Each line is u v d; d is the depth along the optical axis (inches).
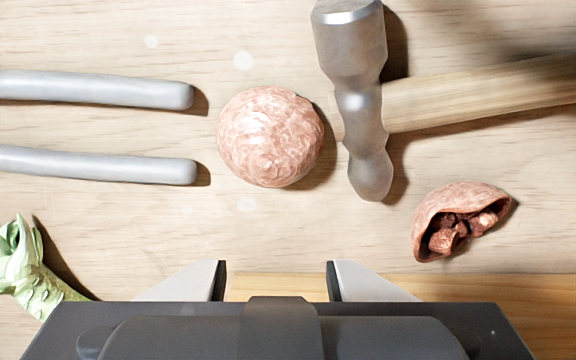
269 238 12.13
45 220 12.32
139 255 12.71
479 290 11.76
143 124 10.72
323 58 8.69
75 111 10.66
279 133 9.52
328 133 10.53
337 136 9.58
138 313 3.40
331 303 3.52
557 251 11.74
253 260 12.54
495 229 11.53
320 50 8.66
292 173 9.96
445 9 9.05
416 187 11.08
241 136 9.58
